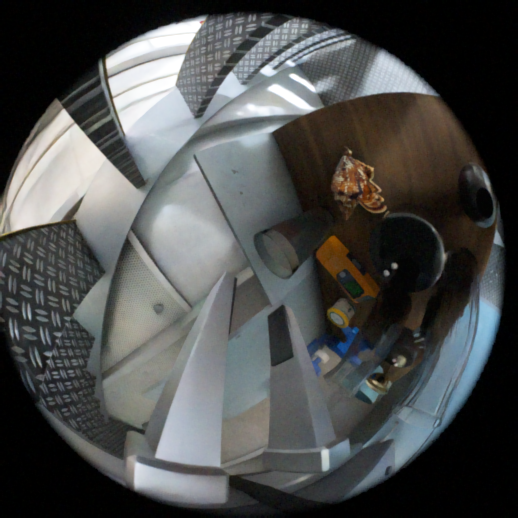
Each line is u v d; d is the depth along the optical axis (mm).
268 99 421
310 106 518
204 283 553
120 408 432
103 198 255
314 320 494
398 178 117
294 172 266
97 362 318
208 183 222
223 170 222
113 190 264
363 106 83
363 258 251
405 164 96
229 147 212
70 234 192
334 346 375
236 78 270
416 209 106
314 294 441
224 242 546
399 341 197
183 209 445
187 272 511
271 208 285
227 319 50
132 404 473
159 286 446
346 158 147
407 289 148
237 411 489
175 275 492
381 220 145
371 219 194
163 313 474
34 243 72
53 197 181
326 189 235
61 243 153
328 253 296
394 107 51
